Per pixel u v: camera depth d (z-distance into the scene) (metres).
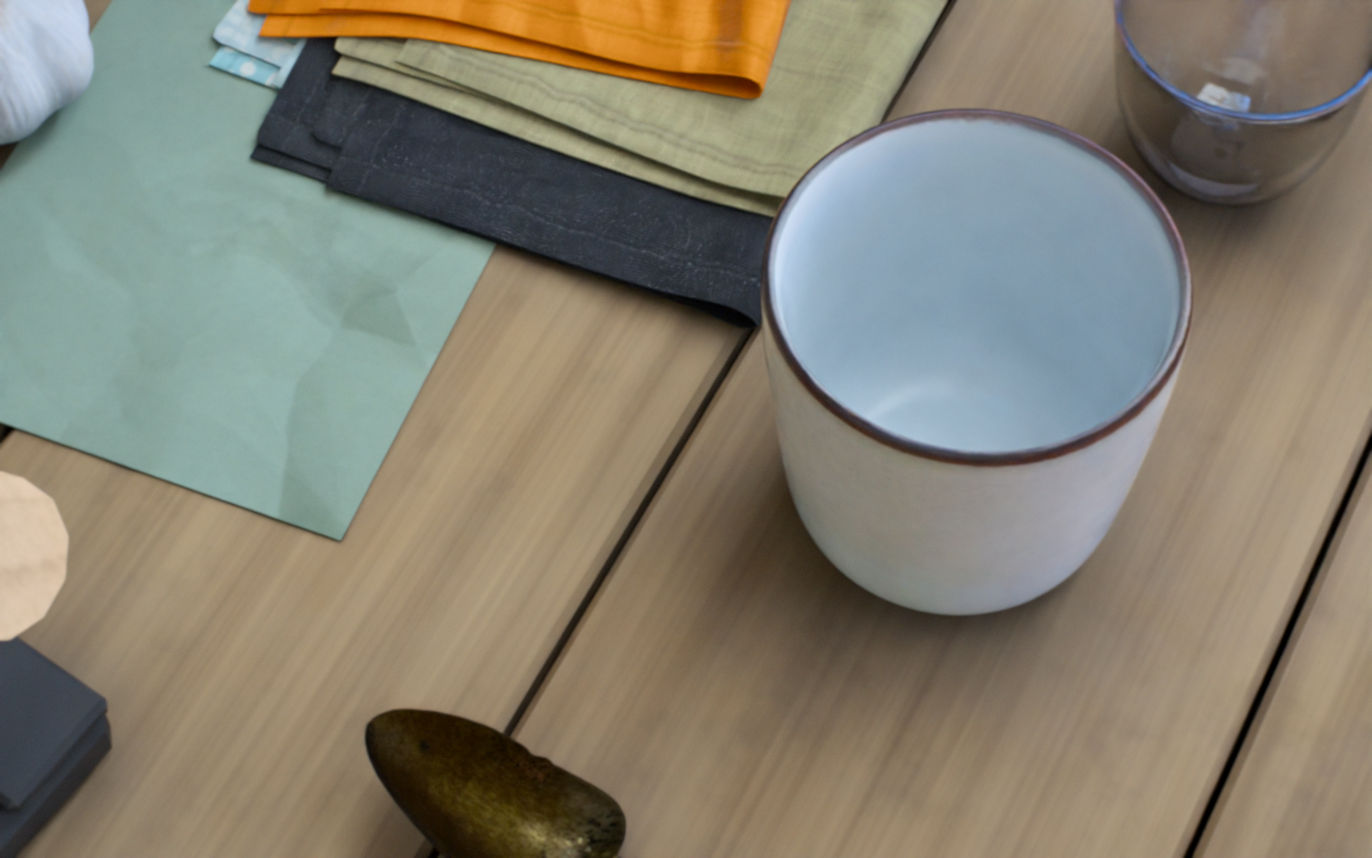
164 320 0.665
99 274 0.672
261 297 0.668
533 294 0.668
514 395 0.652
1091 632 0.616
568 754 0.601
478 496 0.637
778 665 0.613
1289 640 0.616
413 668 0.613
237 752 0.603
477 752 0.586
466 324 0.664
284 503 0.636
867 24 0.691
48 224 0.681
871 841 0.589
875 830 0.591
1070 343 0.624
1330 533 0.660
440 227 0.678
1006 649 0.614
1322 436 0.643
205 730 0.606
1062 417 0.633
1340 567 0.624
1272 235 0.675
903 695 0.608
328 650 0.616
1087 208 0.591
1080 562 0.602
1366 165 0.686
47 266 0.674
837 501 0.577
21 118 0.673
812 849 0.588
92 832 0.593
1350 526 0.630
